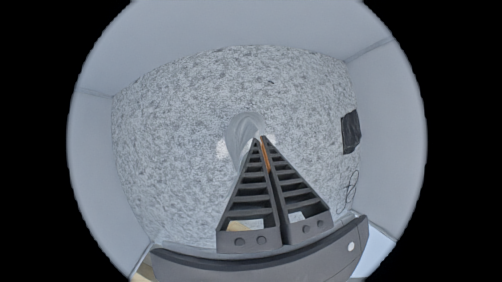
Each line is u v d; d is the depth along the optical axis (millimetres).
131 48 192
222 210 522
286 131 518
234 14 250
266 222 61
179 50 384
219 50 462
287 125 517
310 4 154
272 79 495
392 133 277
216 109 486
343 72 528
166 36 256
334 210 599
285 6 200
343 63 525
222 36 376
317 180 556
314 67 508
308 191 61
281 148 522
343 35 265
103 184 272
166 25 197
